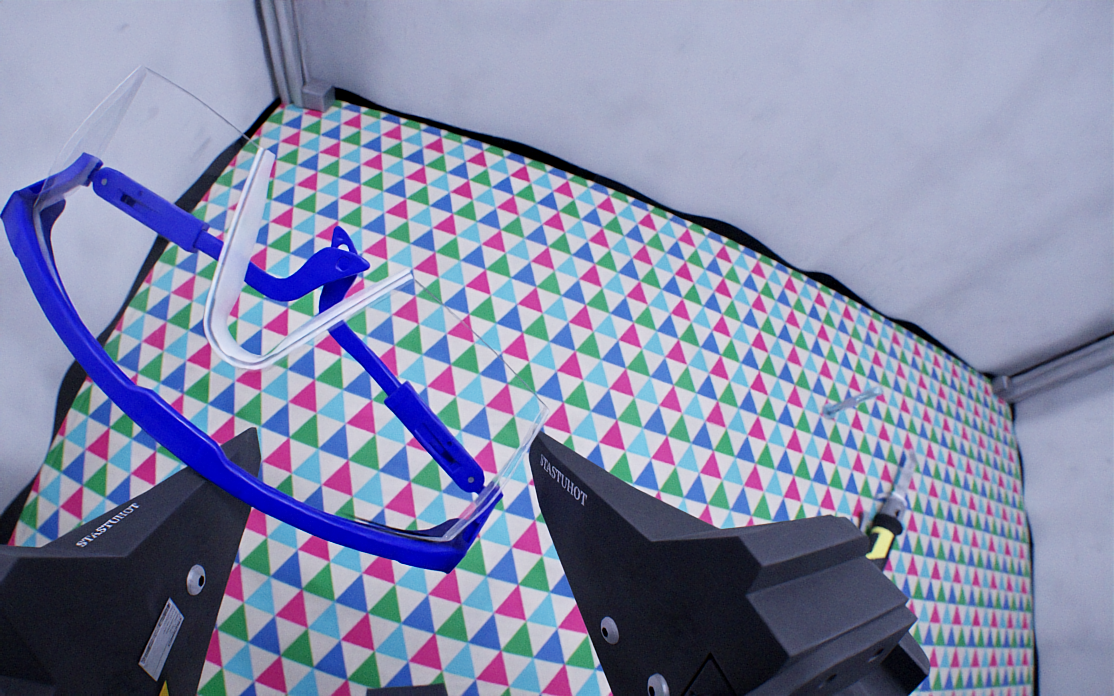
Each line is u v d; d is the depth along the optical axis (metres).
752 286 0.499
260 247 0.385
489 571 0.323
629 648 0.082
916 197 0.399
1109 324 0.398
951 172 0.357
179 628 0.066
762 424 0.427
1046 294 0.410
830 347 0.494
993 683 0.359
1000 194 0.342
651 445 0.392
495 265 0.431
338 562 0.302
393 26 0.393
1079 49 0.205
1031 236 0.359
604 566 0.091
